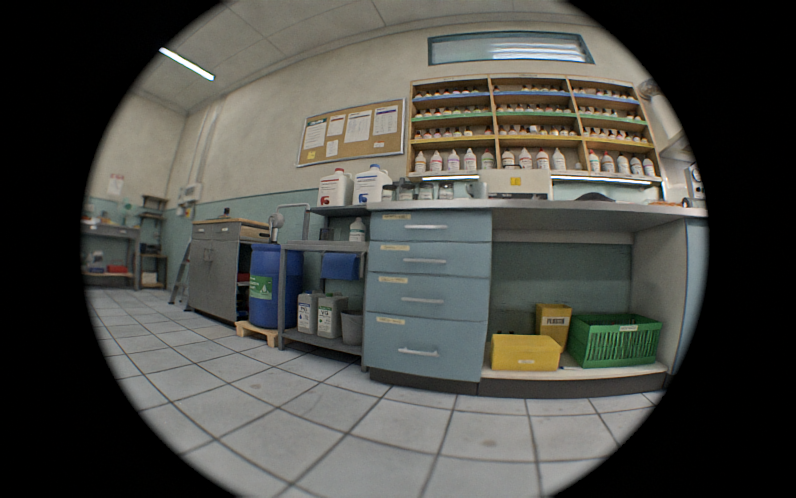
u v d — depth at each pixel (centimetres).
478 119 155.1
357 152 191.5
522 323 143.8
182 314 182.1
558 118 136.4
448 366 100.2
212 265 182.9
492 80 155.8
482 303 98.8
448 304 103.2
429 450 62.8
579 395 84.1
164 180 299.1
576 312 133.2
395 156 182.0
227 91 275.8
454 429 74.6
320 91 215.0
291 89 229.8
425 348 104.2
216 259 181.5
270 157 225.3
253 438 58.4
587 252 134.4
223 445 50.5
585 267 134.1
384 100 188.3
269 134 230.6
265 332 149.9
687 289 67.0
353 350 128.7
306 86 222.7
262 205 221.3
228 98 274.1
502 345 103.1
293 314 166.3
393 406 91.6
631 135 125.0
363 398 97.1
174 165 306.4
